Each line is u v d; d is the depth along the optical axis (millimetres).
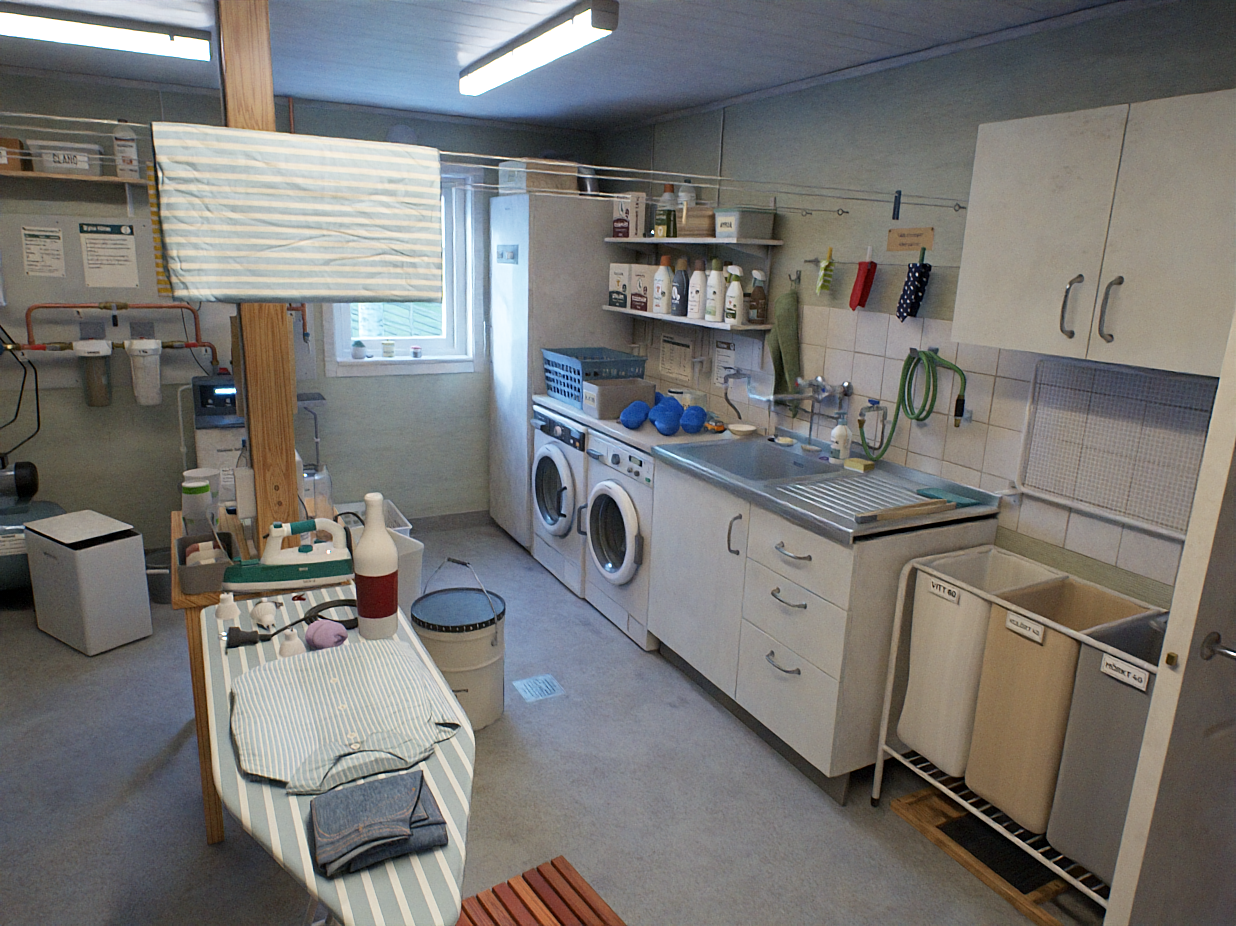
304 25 2648
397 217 1568
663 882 2189
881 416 2954
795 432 3358
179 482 4085
